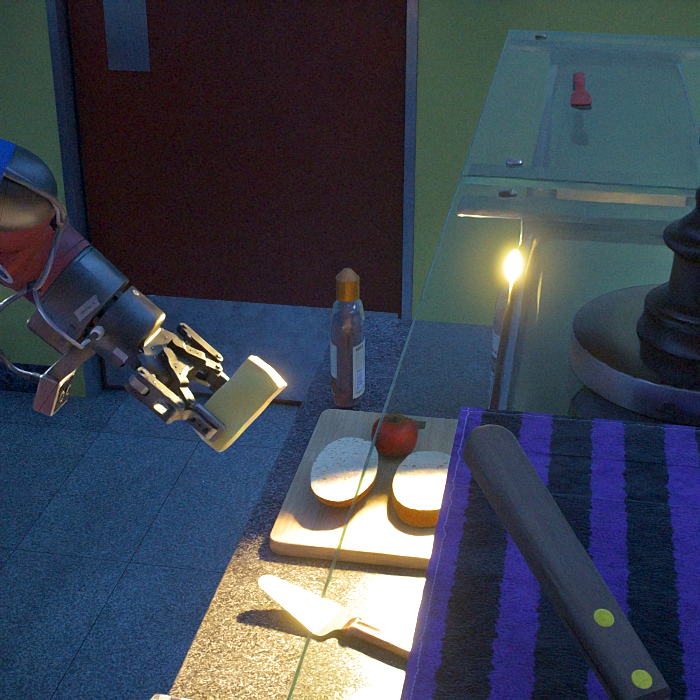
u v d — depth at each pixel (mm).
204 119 3417
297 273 3569
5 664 2699
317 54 3281
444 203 3338
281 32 3273
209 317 3681
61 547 3098
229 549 3092
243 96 3368
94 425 3656
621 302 894
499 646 584
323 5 3222
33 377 1309
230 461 3473
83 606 2885
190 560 3050
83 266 1223
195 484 3364
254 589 1517
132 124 3461
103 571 3008
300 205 3476
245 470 3429
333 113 3344
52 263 1175
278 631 1445
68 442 3567
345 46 3259
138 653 2735
